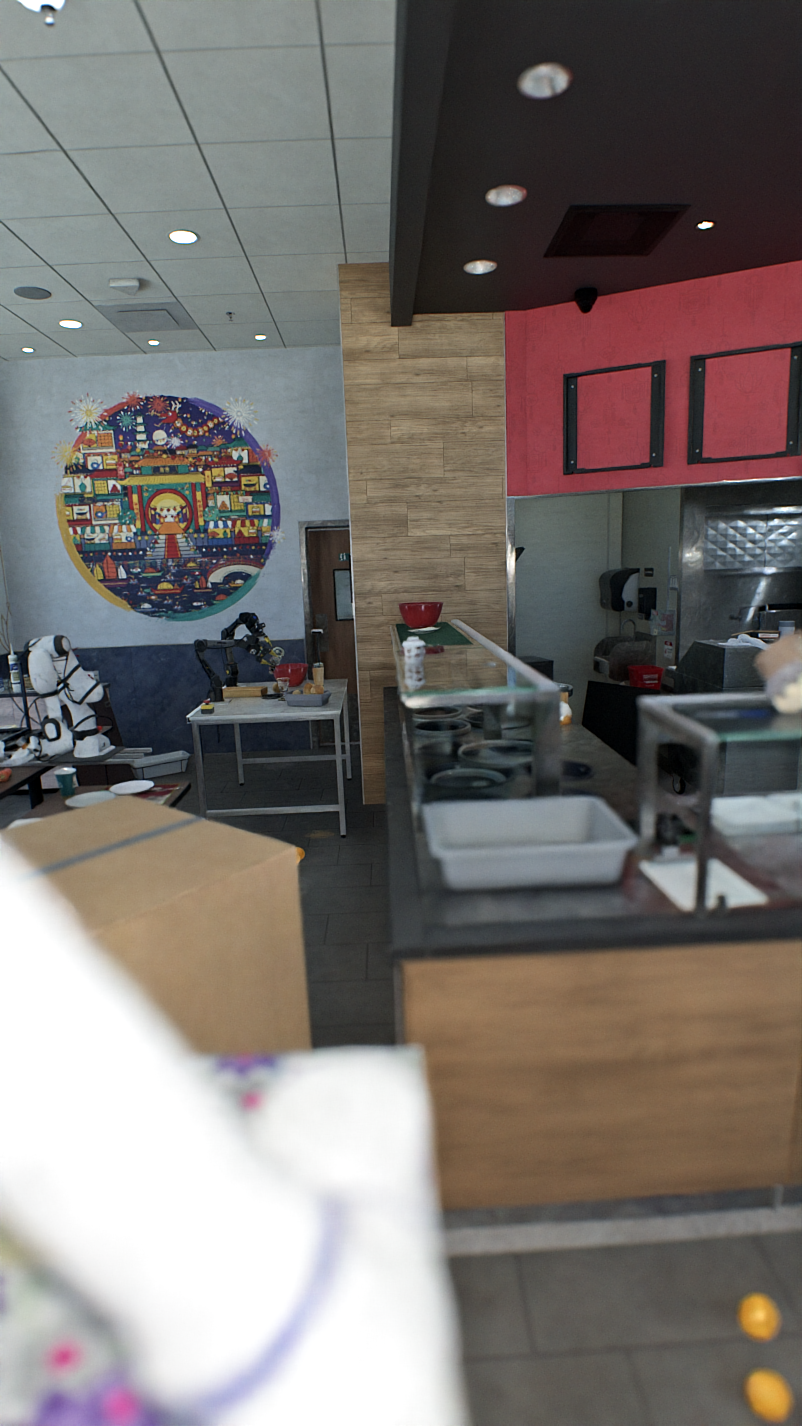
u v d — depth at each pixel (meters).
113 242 4.081
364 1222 0.560
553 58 2.244
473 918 1.703
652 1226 1.821
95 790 3.353
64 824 2.300
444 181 2.984
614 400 4.468
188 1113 0.451
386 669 5.068
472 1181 1.760
